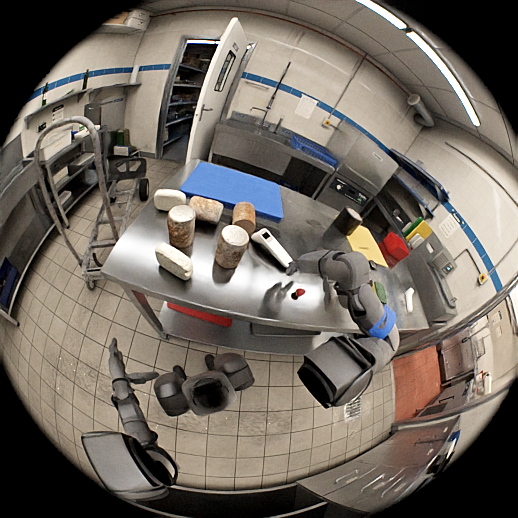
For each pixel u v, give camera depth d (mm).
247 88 1461
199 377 360
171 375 418
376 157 1410
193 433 625
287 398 979
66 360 475
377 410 1016
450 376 1293
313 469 559
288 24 634
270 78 1342
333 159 1688
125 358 758
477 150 512
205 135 1561
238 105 1650
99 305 858
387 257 865
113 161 1166
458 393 615
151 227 418
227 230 385
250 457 599
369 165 1502
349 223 735
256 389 968
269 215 625
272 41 892
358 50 763
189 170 653
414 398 1155
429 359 1695
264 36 829
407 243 1256
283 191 814
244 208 496
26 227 505
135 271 331
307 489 291
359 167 1547
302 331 1105
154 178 1885
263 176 2481
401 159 1834
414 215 1643
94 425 306
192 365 931
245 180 719
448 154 999
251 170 2411
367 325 253
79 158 950
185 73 1991
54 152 466
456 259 989
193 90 2369
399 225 1571
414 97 844
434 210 1329
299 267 366
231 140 1498
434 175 1293
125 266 326
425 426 491
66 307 682
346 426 880
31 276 525
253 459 591
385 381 1265
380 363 174
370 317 244
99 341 721
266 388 992
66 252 881
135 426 149
